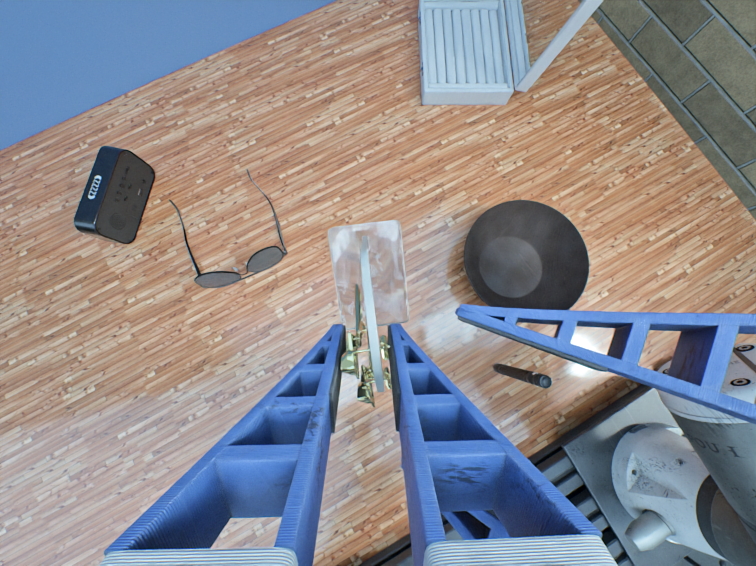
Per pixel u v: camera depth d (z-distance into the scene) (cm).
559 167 47.2
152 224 44.9
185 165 46.6
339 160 47.0
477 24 49.2
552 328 42.7
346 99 49.0
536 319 8.3
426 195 46.1
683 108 74.9
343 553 37.4
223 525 5.7
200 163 46.7
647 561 33.5
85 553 37.1
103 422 39.9
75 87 44.6
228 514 5.8
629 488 32.8
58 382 40.7
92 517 37.8
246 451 5.5
